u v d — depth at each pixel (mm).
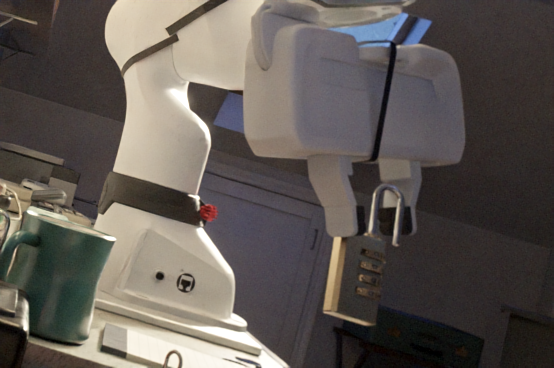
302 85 519
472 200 4854
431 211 4972
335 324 4917
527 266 4964
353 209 548
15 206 2201
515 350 2924
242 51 1119
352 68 564
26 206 2202
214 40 1134
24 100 5015
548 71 4211
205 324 1096
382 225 595
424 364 4477
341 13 620
